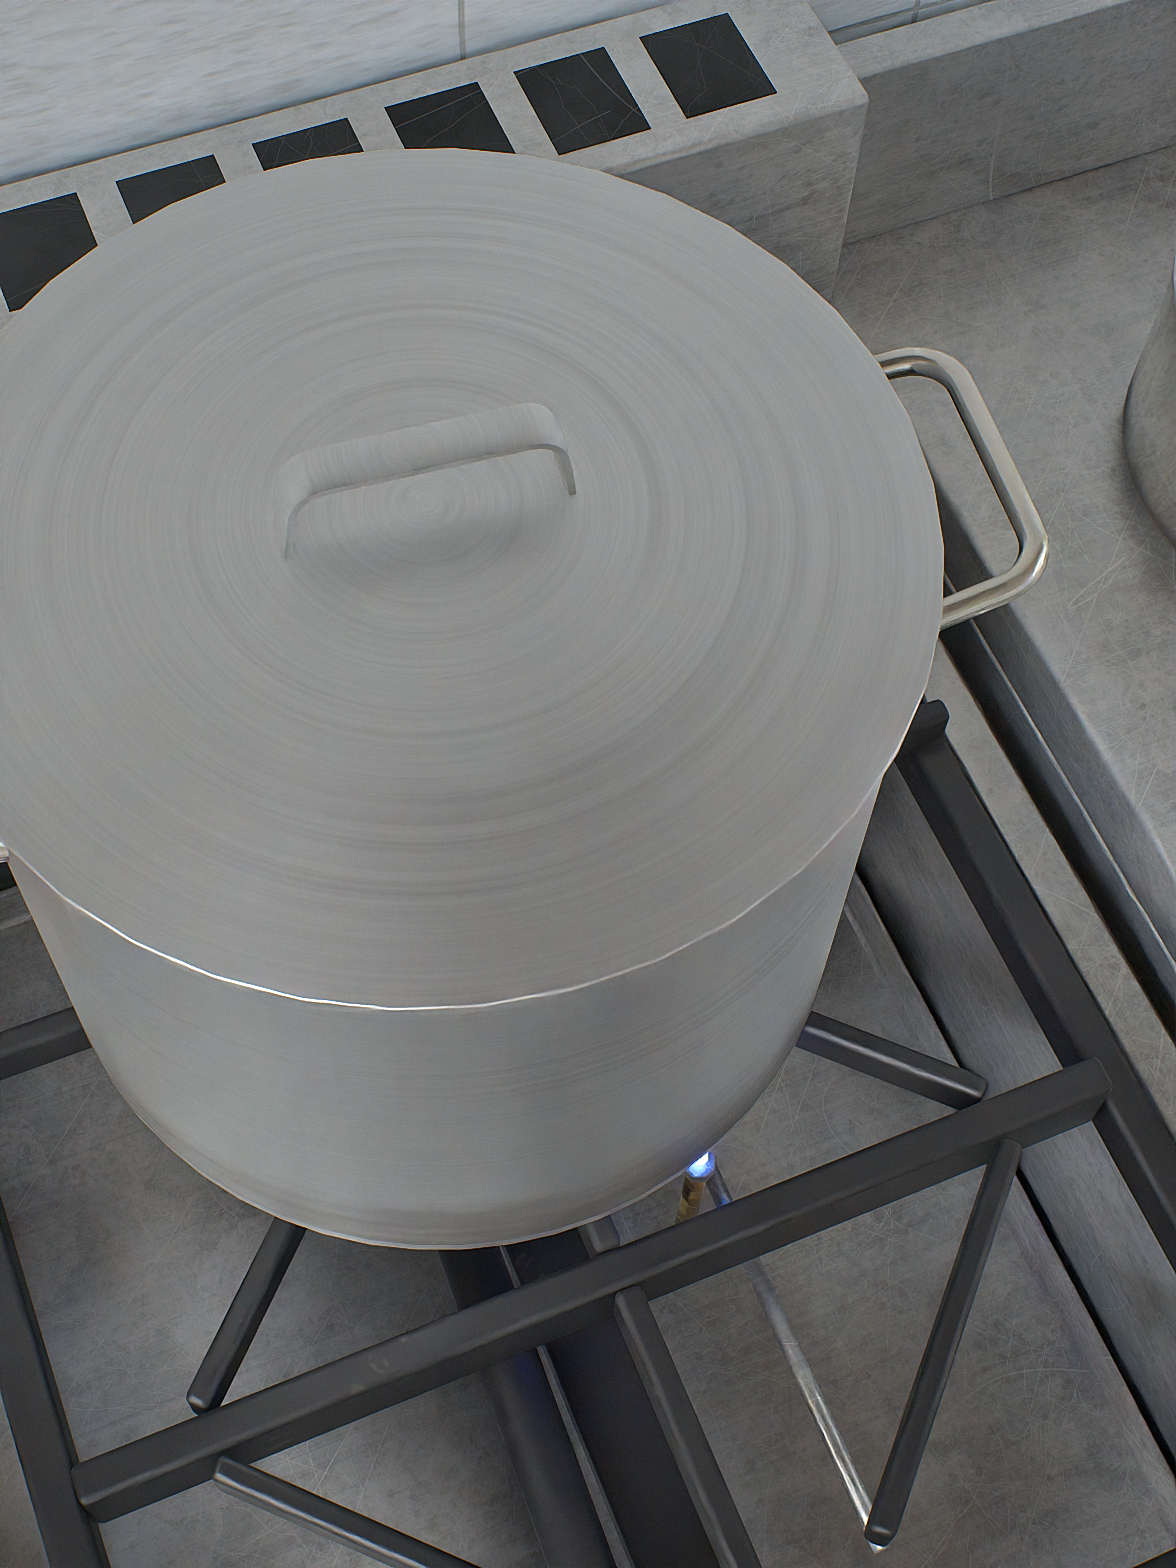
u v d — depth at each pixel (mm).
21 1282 742
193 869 544
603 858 548
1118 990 825
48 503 593
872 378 629
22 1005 1004
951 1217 968
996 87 898
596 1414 827
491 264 636
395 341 618
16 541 588
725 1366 933
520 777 553
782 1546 898
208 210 652
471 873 544
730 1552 685
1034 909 814
